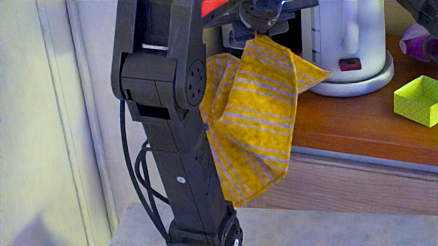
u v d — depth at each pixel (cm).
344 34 144.4
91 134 163.0
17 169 144.6
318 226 134.8
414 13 130.2
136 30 101.6
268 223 136.5
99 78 156.8
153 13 99.3
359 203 153.0
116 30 99.0
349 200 153.4
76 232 163.4
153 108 102.0
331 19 148.4
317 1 134.6
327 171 151.0
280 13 135.2
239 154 150.3
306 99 154.3
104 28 150.9
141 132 159.4
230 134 146.9
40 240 153.1
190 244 115.5
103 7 148.8
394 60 162.5
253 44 144.1
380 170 147.3
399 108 147.1
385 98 152.2
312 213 137.5
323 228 134.3
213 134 150.1
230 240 115.7
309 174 152.8
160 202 166.3
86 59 155.6
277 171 149.2
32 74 145.0
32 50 144.1
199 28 97.9
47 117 150.4
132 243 135.6
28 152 146.7
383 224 133.8
